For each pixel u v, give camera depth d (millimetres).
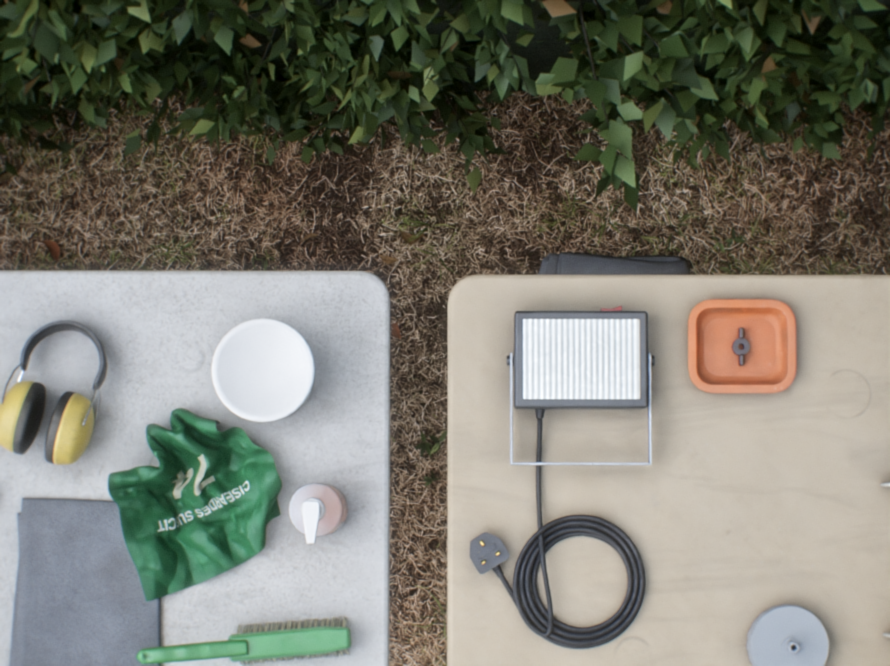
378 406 2749
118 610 2716
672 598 2729
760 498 2739
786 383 2726
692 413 2748
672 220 3519
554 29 3008
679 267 3478
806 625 2700
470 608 2728
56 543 2719
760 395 2750
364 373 2753
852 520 2737
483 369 2753
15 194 3523
